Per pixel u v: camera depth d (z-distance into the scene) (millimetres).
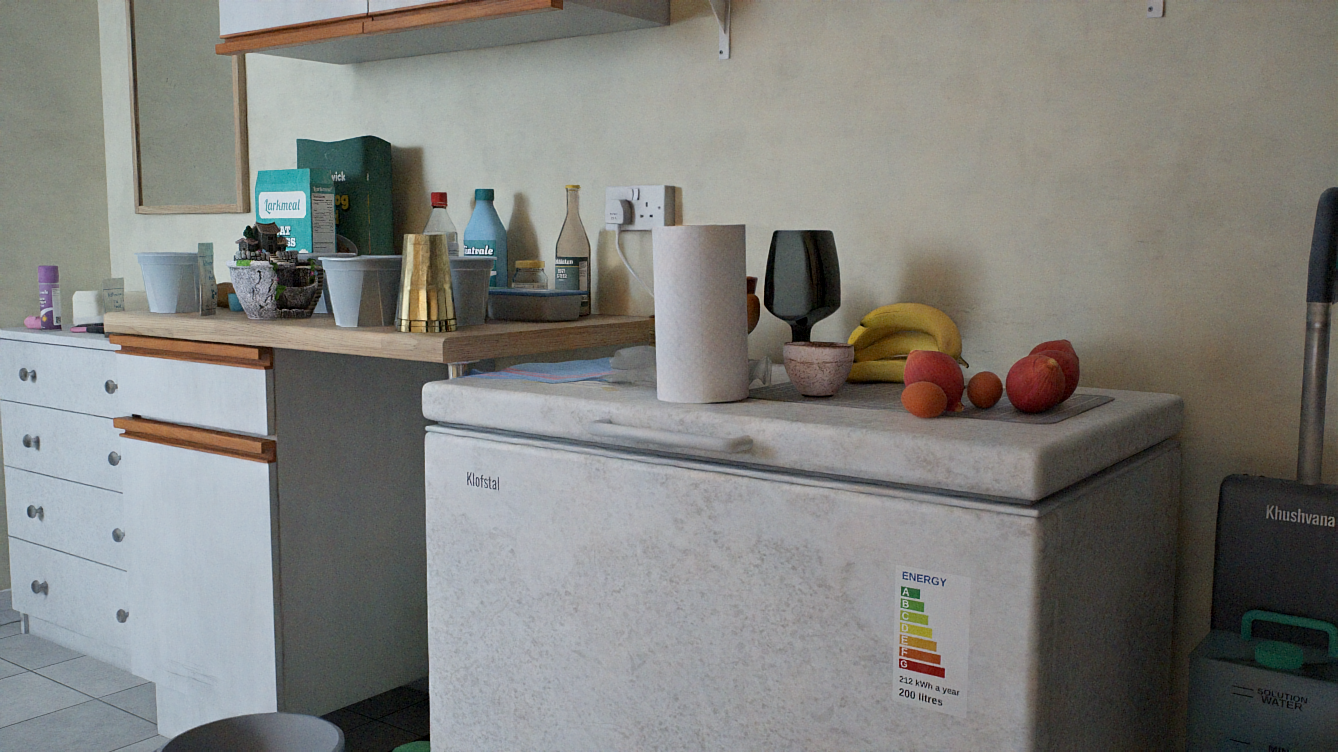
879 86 2079
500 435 1766
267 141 3077
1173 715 1884
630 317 2386
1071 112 1893
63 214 3440
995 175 1973
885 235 2097
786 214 2209
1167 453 1689
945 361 1519
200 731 2033
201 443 2369
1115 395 1717
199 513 2375
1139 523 1592
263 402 2221
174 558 2442
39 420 3103
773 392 1714
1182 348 1828
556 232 2537
